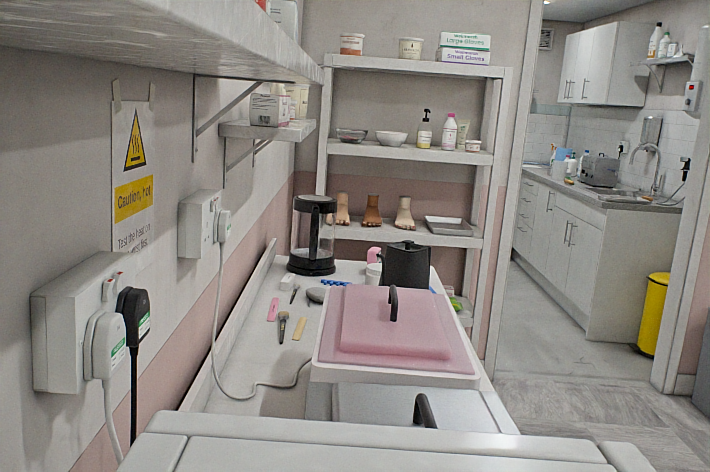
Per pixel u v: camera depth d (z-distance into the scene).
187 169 0.990
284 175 2.624
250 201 1.700
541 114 6.254
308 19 2.950
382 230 2.822
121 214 0.703
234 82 1.337
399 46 2.731
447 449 0.351
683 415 3.118
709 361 3.131
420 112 3.041
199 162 1.068
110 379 0.560
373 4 2.935
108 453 0.719
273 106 1.205
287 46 0.455
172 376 0.987
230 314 1.501
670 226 3.890
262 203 1.961
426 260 1.503
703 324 3.269
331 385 0.791
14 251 0.479
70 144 0.563
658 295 3.757
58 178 0.544
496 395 0.798
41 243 0.521
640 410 3.136
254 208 1.788
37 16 0.187
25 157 0.485
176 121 0.906
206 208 0.979
